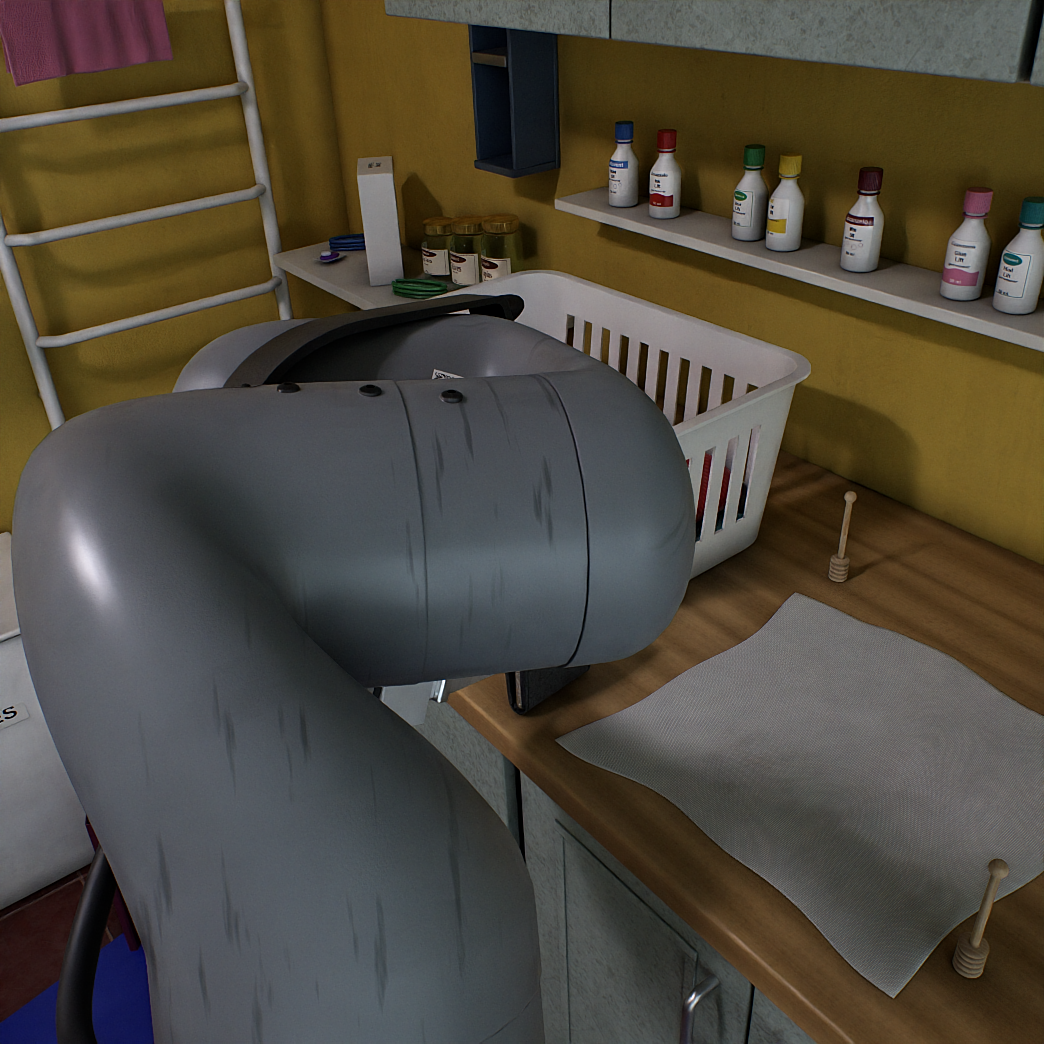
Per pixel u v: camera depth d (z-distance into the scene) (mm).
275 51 1924
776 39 805
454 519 249
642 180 1426
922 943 747
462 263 1698
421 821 200
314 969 188
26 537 219
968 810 850
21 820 1836
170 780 191
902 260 1147
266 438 246
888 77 1083
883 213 1145
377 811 195
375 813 195
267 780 190
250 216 2021
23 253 1796
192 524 216
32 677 216
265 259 2076
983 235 1006
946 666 1002
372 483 246
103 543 206
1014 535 1158
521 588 256
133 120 1820
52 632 205
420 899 195
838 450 1318
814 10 770
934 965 732
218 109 1902
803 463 1359
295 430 249
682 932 860
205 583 204
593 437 263
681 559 270
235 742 191
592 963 1031
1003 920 761
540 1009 224
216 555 212
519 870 223
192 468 233
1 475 1925
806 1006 714
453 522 249
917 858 811
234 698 193
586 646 274
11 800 1806
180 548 208
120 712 194
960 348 1129
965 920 762
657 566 264
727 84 1252
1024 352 1072
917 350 1173
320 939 188
